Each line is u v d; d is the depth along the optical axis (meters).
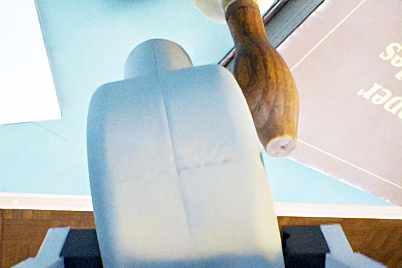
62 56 0.404
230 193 0.133
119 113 0.146
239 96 0.148
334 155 0.462
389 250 2.187
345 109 0.428
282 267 0.137
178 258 0.132
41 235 1.835
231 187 0.133
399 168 0.486
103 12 0.384
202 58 0.422
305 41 0.379
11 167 0.473
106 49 0.405
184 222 0.132
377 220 2.036
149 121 0.142
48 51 0.399
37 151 0.464
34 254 1.900
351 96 0.419
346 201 0.569
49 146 0.462
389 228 2.082
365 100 0.424
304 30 0.373
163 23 0.397
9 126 0.442
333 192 0.556
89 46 0.402
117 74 0.422
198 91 0.149
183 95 0.149
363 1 0.363
